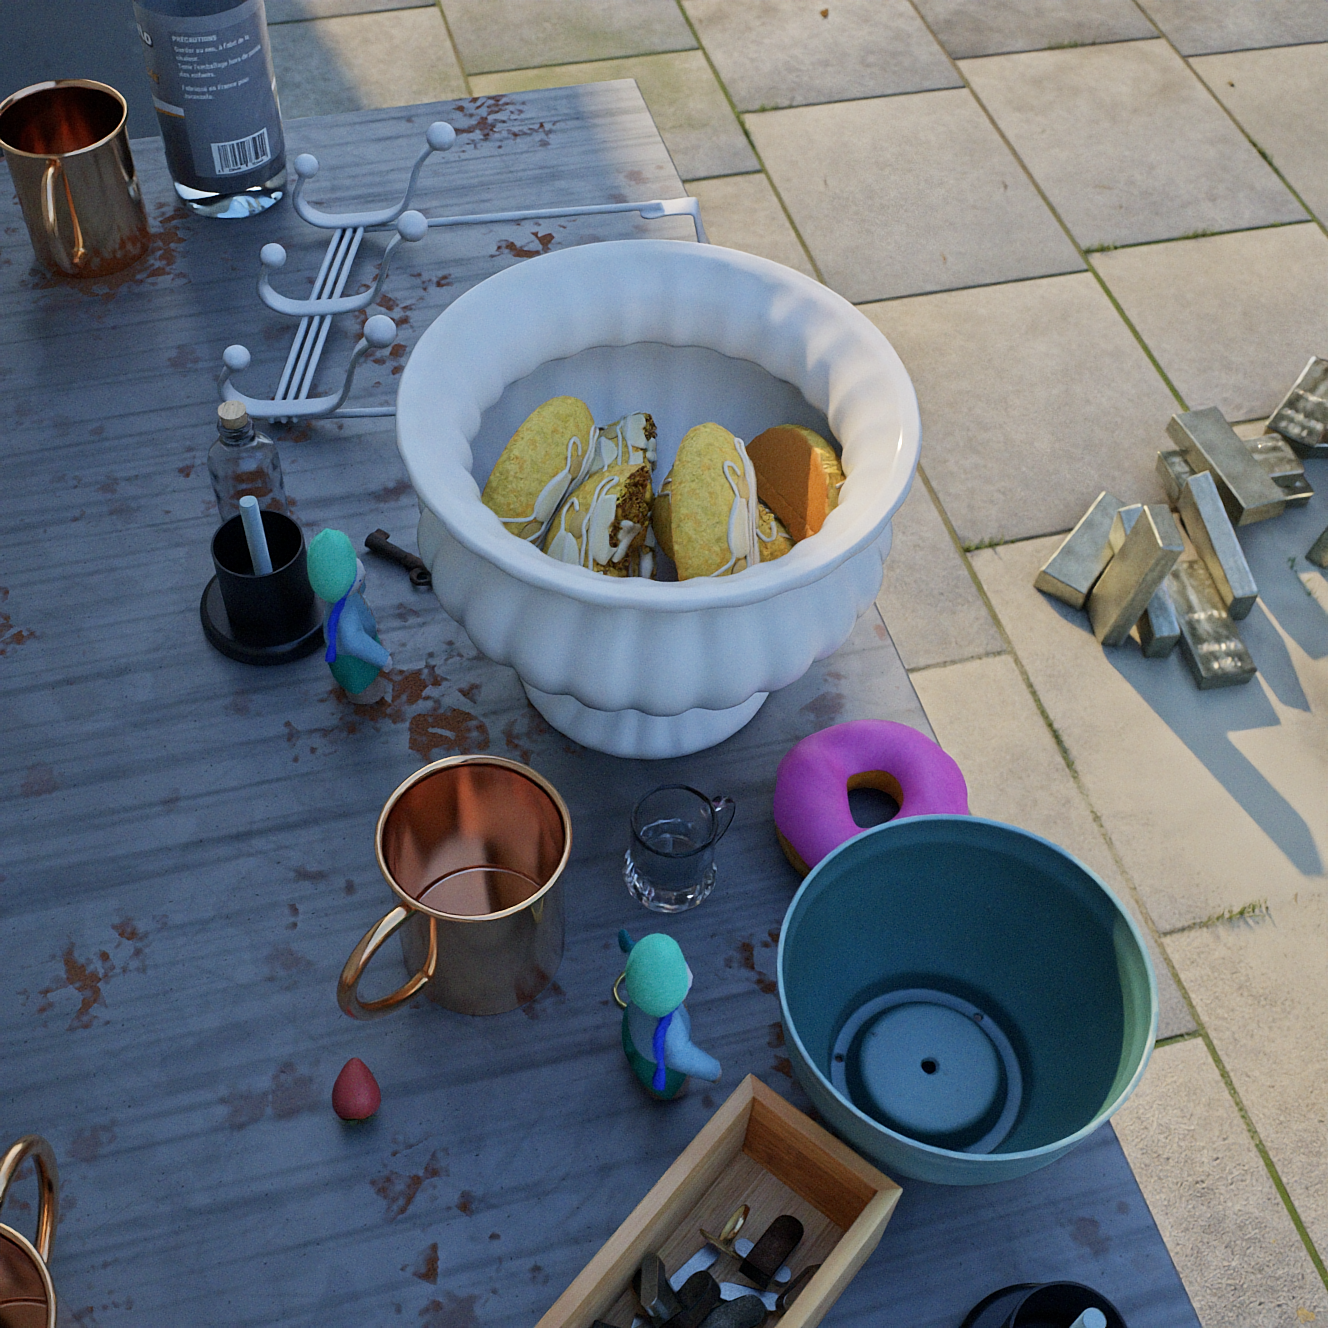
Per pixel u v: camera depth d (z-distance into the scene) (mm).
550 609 744
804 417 882
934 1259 717
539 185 1179
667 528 827
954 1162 641
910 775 833
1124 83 2698
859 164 2522
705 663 746
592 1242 715
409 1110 749
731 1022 783
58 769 854
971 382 2225
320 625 906
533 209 1161
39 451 995
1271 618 1988
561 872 715
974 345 2273
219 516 968
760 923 817
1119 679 1919
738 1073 767
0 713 874
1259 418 2215
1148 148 2586
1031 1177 742
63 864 820
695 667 746
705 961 803
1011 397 2211
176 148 1095
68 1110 741
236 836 834
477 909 808
